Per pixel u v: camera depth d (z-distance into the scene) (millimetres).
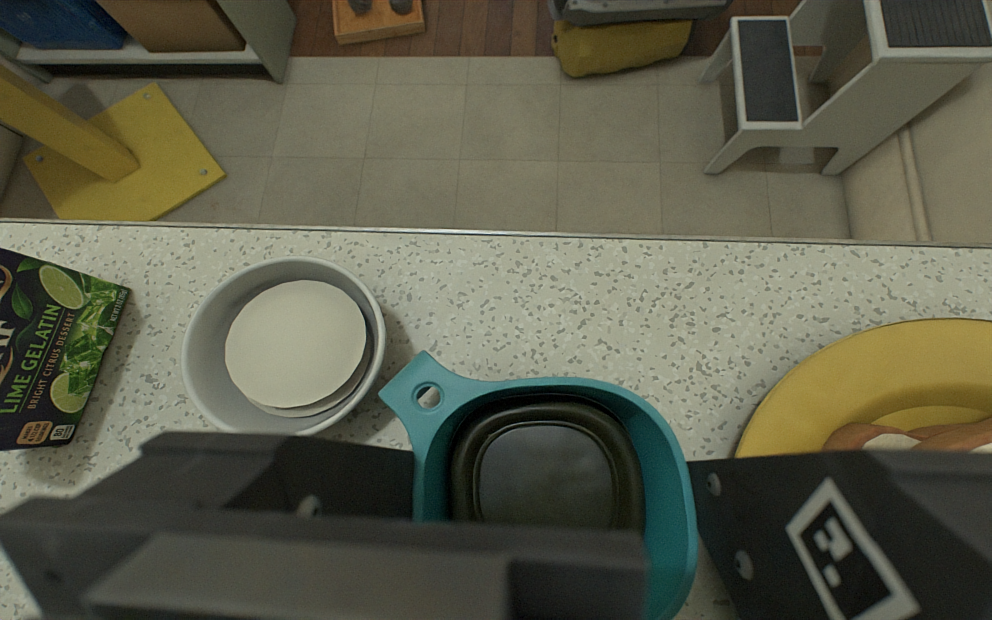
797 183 1170
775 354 180
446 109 1292
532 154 1238
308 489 73
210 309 170
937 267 185
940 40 772
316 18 1406
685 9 1099
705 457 172
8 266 154
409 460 125
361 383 174
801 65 1258
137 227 212
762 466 84
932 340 164
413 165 1252
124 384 193
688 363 181
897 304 182
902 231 971
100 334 191
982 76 832
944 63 791
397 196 1230
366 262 201
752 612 89
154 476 62
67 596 52
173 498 56
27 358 165
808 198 1157
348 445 88
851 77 1149
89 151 1166
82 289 181
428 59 1340
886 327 165
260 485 61
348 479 87
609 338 186
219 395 168
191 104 1350
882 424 166
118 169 1253
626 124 1244
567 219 1183
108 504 51
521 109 1276
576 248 196
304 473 72
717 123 1228
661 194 1185
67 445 188
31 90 1022
